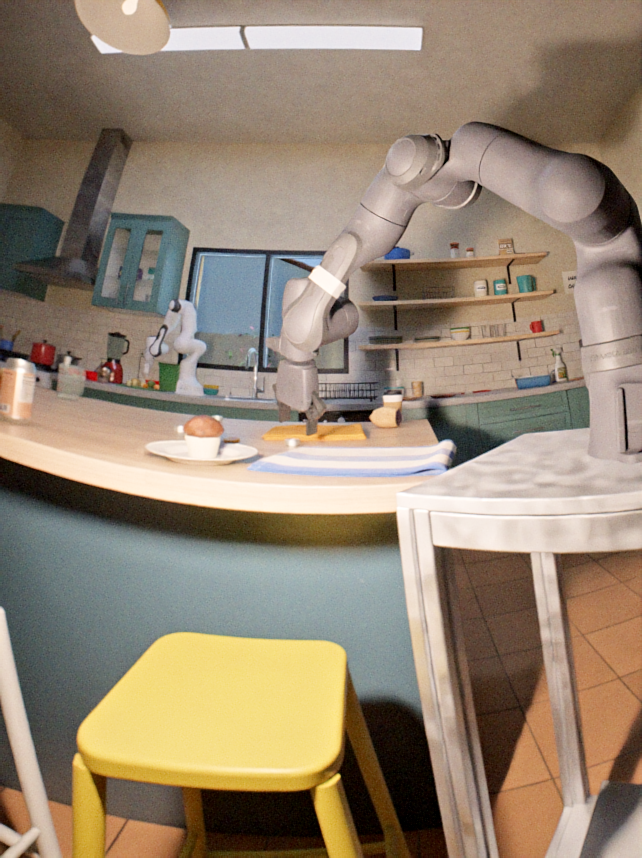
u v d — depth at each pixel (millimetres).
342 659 283
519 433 2223
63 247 2456
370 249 761
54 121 2907
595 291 495
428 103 3451
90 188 2784
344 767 245
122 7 1282
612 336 458
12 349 1943
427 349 2946
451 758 153
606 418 411
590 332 482
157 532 461
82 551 378
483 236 3570
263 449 654
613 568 1273
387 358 2852
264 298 2910
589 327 485
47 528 373
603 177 500
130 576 387
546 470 384
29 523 361
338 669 261
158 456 464
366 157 3789
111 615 321
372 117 3527
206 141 3525
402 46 2771
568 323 3239
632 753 316
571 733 281
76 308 2417
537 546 270
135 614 342
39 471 434
